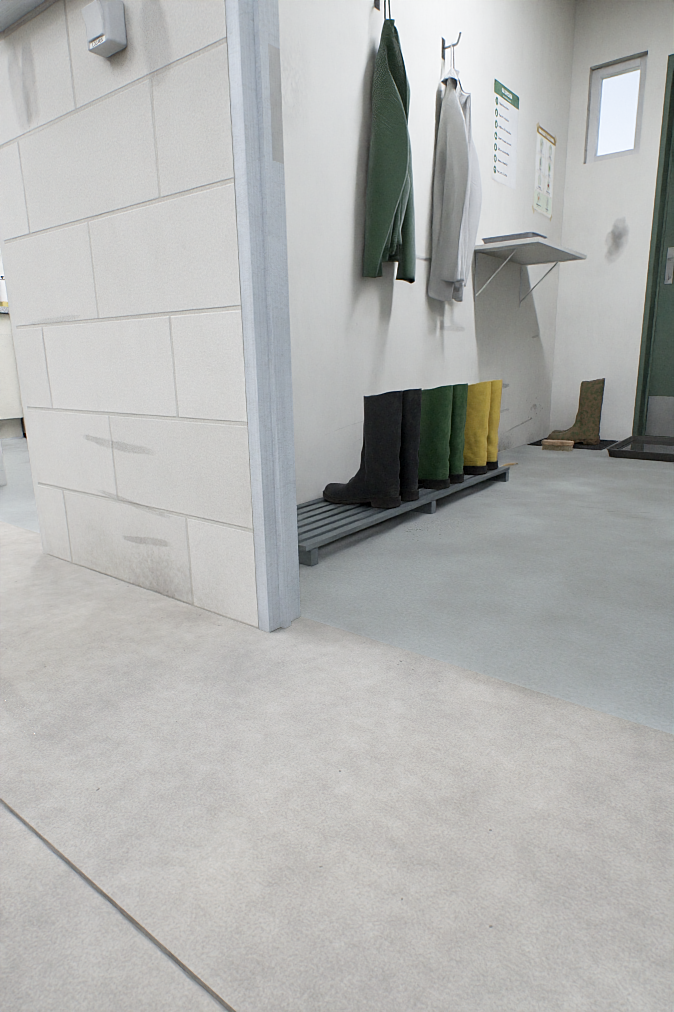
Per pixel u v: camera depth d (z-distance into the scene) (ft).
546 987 1.755
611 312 11.893
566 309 12.389
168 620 4.264
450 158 7.937
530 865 2.172
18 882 2.144
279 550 3.980
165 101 3.644
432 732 2.945
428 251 8.273
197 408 4.023
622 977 1.778
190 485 4.230
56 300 4.797
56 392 5.074
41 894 2.094
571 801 2.476
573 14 11.187
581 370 12.446
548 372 12.590
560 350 12.620
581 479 8.639
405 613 4.301
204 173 3.568
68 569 5.346
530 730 2.945
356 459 7.568
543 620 4.144
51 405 5.166
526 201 10.610
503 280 10.284
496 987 1.758
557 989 1.749
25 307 5.106
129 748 2.870
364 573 5.103
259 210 3.491
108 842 2.314
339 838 2.311
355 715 3.097
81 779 2.665
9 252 5.087
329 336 6.845
